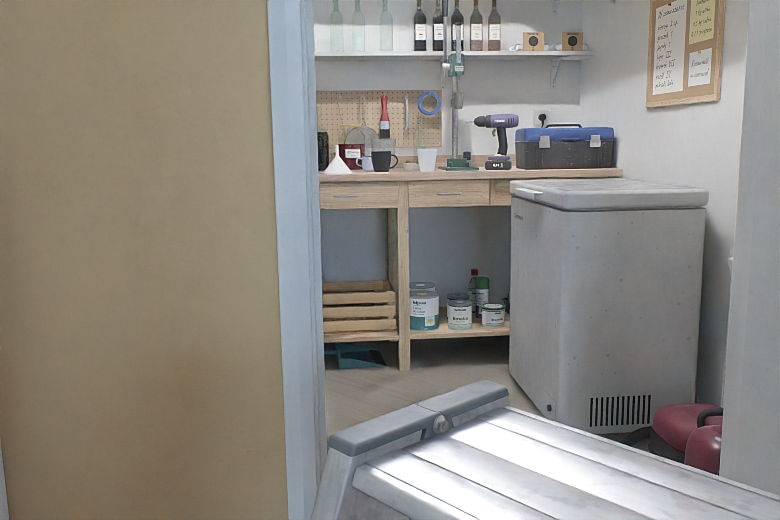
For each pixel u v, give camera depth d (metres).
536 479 0.548
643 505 0.507
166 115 1.107
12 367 1.146
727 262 2.310
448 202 3.047
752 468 1.247
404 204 3.046
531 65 3.533
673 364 2.345
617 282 2.281
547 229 2.414
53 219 1.116
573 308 2.280
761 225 1.200
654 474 0.553
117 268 1.137
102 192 1.116
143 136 1.109
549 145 3.096
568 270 2.262
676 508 0.502
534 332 2.603
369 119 3.483
